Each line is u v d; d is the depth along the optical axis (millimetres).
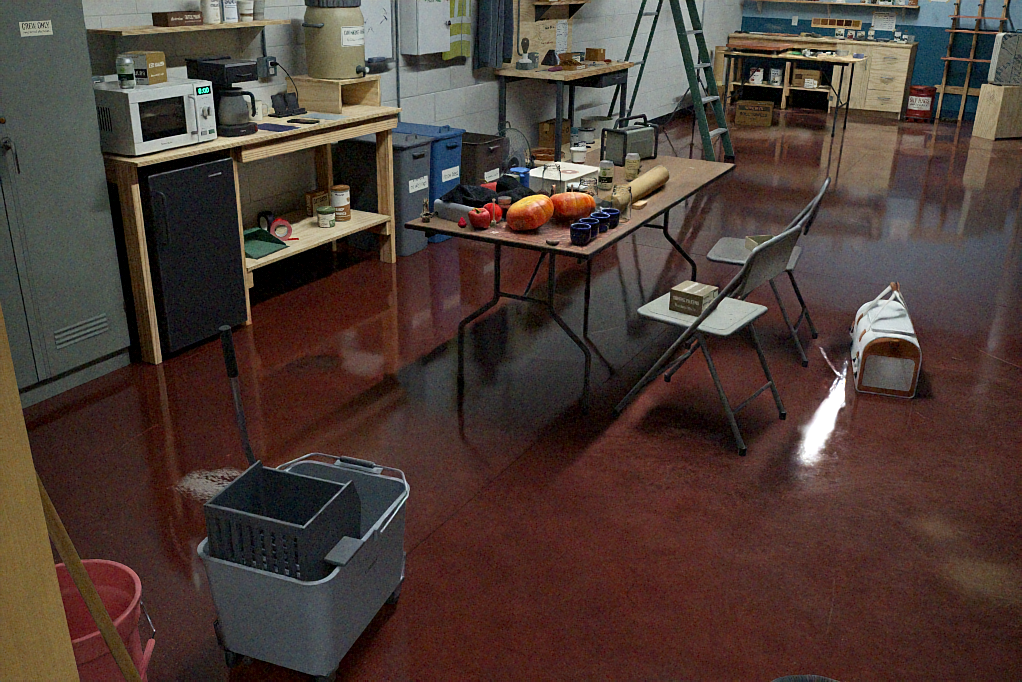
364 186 5519
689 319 3415
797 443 3475
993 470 3307
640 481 3201
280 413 3629
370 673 2312
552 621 2510
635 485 3176
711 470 3278
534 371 4046
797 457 3375
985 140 9904
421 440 3447
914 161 8693
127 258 4002
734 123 10565
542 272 5337
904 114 11480
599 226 3366
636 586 2658
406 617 2514
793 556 2805
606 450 3401
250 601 2156
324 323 4532
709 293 3441
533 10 7321
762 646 2429
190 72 4181
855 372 3911
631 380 3976
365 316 4631
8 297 3446
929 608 2582
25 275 3489
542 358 4180
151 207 3816
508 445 3423
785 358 4230
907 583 2687
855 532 2929
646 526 2945
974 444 3488
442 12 6029
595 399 3797
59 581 2212
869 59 11069
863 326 4008
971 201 7218
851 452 3416
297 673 2307
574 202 3403
